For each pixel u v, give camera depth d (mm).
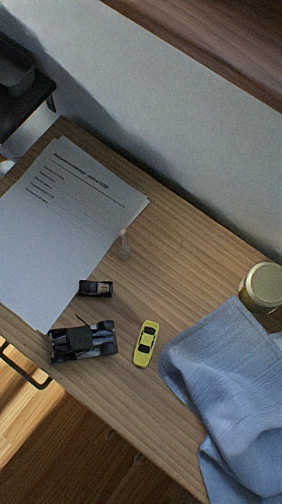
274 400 757
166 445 755
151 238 862
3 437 1264
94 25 676
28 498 1220
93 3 638
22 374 857
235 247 857
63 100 937
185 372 750
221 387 738
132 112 800
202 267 846
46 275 839
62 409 1286
